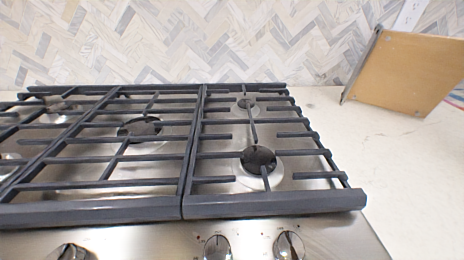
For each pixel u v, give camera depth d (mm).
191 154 335
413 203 313
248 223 276
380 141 445
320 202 267
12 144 412
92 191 317
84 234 261
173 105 561
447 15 569
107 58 594
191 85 585
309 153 348
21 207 249
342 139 450
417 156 405
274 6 527
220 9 524
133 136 375
